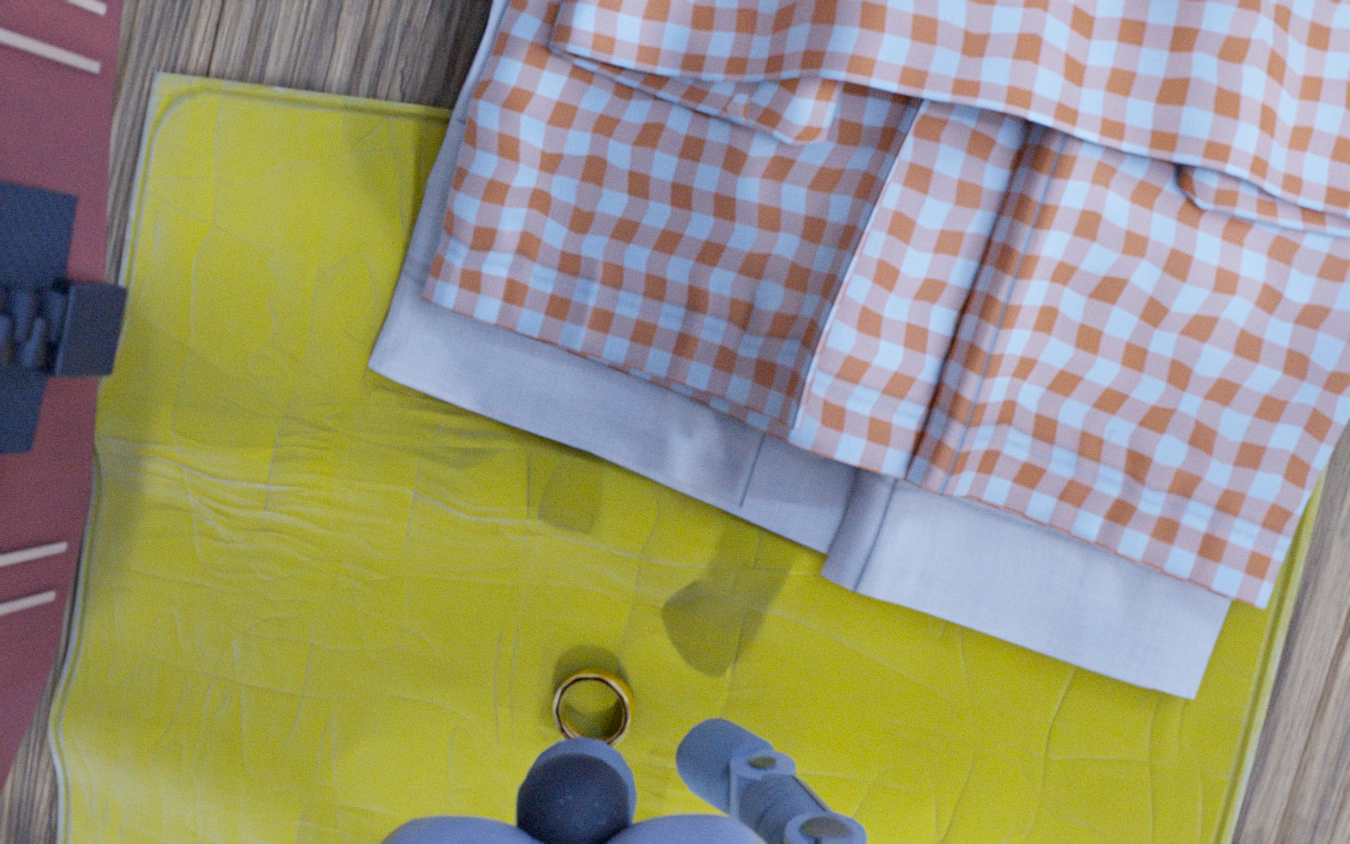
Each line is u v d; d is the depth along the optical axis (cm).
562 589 31.0
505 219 29.5
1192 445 26.9
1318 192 25.4
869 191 25.9
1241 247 25.9
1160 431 27.0
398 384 31.7
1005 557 28.1
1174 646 27.5
